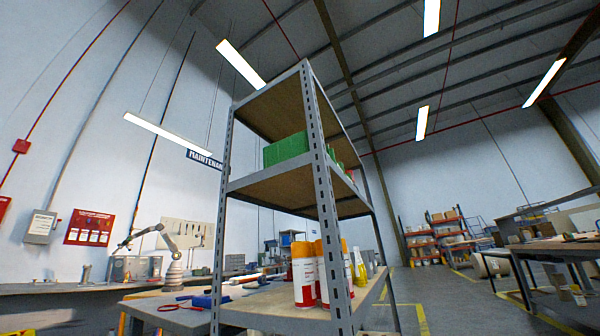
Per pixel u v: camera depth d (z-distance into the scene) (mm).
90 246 1828
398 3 4504
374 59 6085
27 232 1327
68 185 1778
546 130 6983
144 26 2986
